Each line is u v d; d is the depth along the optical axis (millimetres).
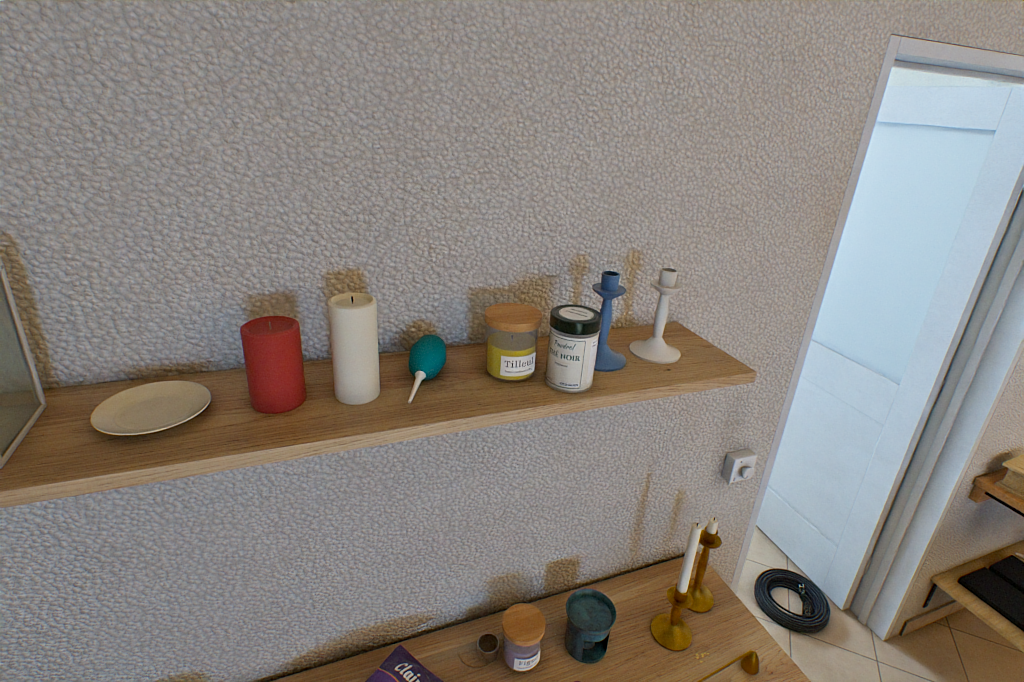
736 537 1472
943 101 1763
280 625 1007
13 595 802
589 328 760
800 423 2416
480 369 846
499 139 815
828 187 1107
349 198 767
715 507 1383
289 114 700
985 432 1795
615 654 1130
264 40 661
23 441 613
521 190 859
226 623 961
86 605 850
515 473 1083
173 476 599
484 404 752
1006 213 1635
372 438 676
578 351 771
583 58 816
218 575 918
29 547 784
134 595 874
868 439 2113
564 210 901
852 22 975
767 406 1305
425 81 746
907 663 2075
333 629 1059
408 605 1110
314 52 685
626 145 899
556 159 862
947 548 2044
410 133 765
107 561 836
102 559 832
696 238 1028
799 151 1042
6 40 577
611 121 872
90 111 625
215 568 911
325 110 714
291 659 1048
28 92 599
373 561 1032
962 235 1739
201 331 760
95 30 600
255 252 748
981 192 1681
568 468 1133
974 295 1739
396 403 739
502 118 805
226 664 995
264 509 903
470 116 787
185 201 694
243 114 682
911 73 2347
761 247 1100
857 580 2213
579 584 1294
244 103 678
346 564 1011
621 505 1242
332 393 752
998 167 1634
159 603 896
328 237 776
